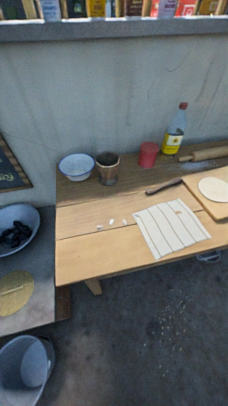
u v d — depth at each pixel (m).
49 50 0.512
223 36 0.585
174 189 0.699
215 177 0.715
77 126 0.727
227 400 0.844
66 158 0.742
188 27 0.529
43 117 0.665
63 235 0.564
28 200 1.038
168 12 0.515
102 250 0.527
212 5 0.523
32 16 0.501
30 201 1.050
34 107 0.629
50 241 0.952
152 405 0.837
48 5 0.451
